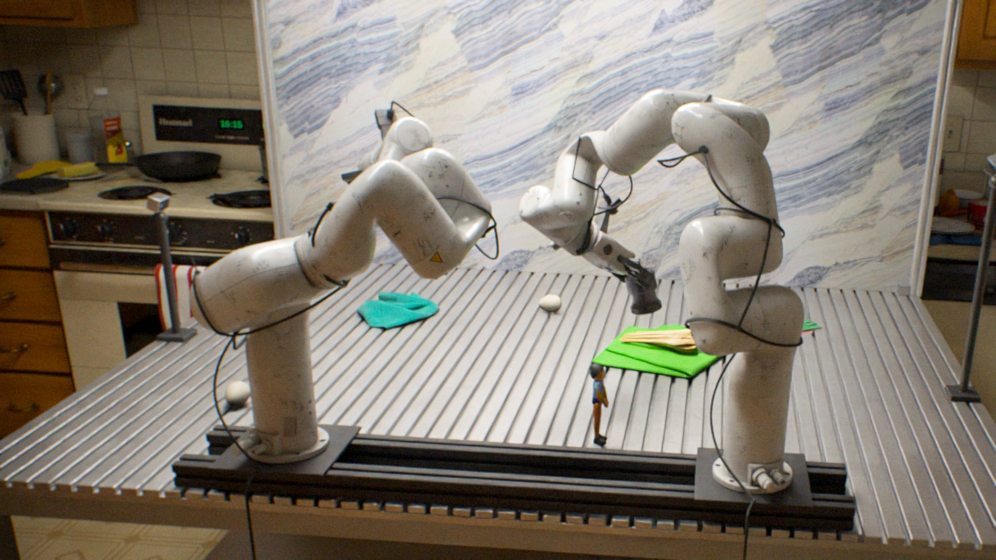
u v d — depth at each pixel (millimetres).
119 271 2891
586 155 1786
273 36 2571
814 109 2561
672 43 2522
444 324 2334
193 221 2898
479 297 2533
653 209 2679
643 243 2715
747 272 1462
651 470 1651
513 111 2606
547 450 1668
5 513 1612
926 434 1876
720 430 1856
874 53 2503
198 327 2249
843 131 2577
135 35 3349
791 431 1864
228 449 1605
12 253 2990
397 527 1579
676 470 1641
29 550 2843
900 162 2597
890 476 1716
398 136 1680
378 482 1554
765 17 2487
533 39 2537
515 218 2710
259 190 3087
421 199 1352
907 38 2486
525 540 1574
